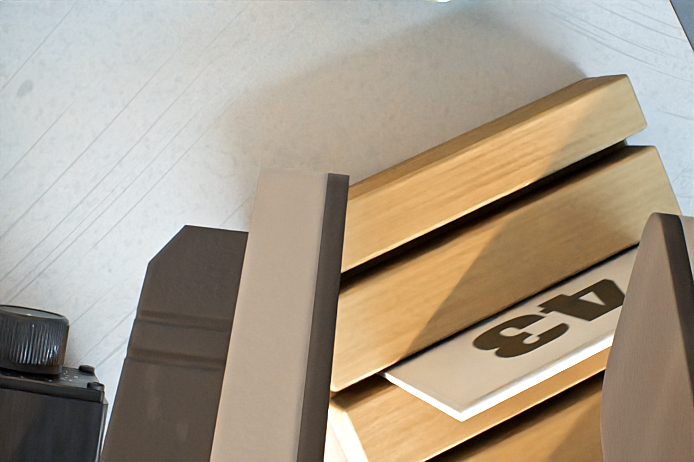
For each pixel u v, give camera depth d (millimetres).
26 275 409
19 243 408
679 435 101
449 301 409
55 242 410
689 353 102
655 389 109
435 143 434
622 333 123
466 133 432
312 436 92
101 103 411
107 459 94
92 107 410
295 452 91
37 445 371
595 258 418
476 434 413
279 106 423
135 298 416
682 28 451
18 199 407
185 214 418
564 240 415
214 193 420
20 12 404
